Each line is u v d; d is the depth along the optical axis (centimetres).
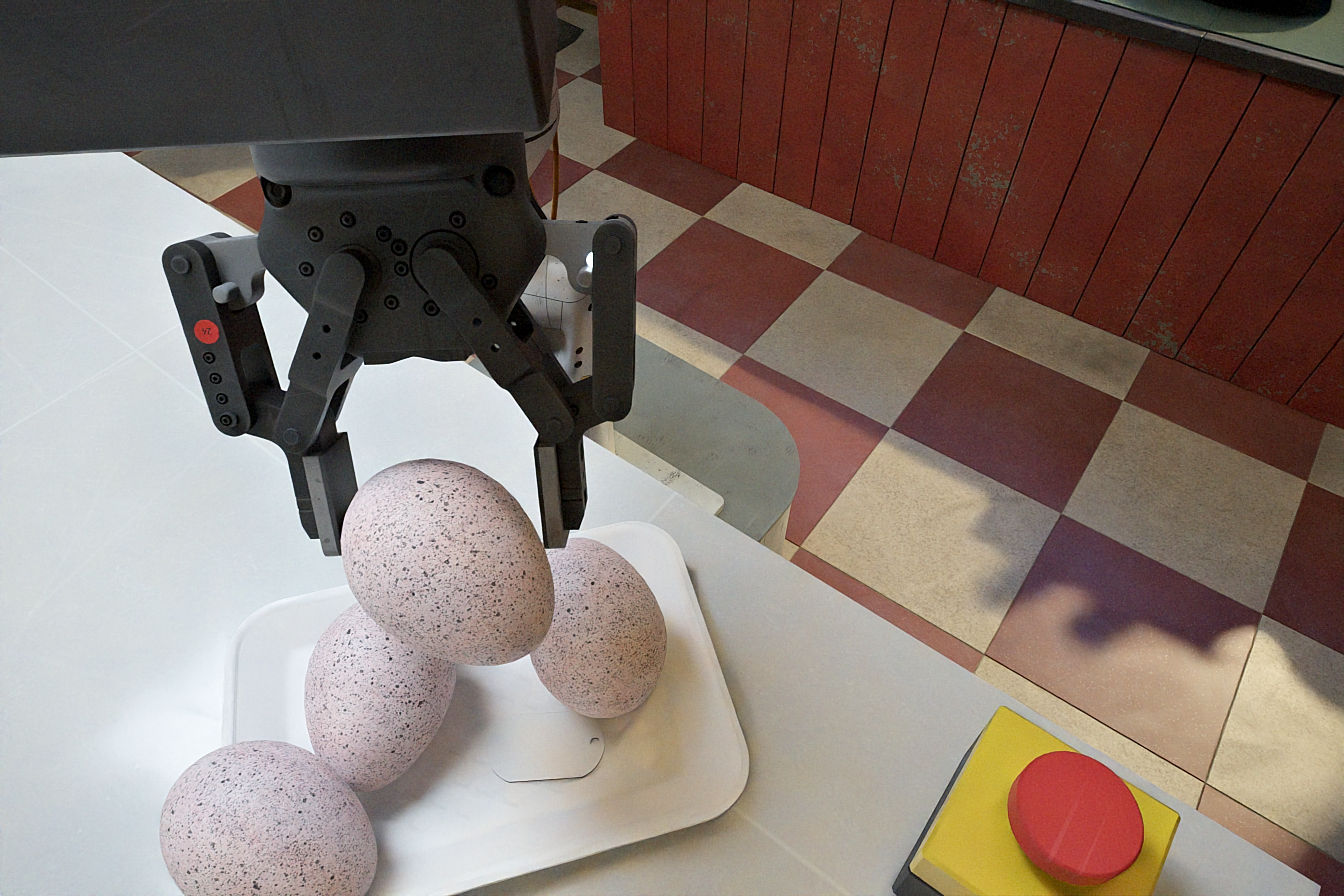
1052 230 157.6
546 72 13.1
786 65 169.5
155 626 41.3
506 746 37.2
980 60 146.2
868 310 167.8
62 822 35.6
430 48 12.1
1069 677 120.0
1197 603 127.3
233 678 37.9
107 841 35.1
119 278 57.4
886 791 36.4
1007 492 140.2
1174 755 113.1
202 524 45.0
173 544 44.2
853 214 182.0
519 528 27.5
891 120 163.1
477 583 25.9
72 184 64.3
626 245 24.8
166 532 44.7
